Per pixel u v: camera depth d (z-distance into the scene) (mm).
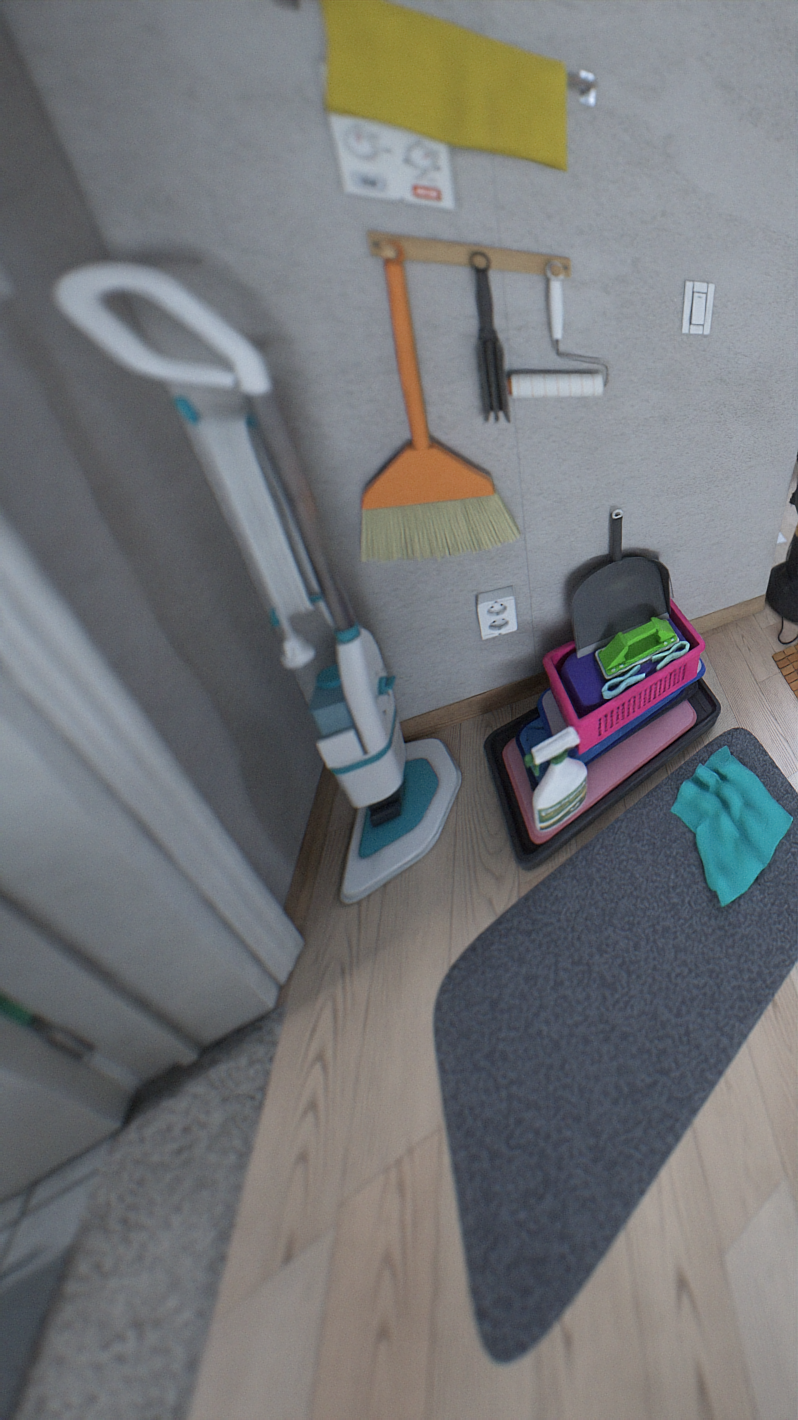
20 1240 541
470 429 849
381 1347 529
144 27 487
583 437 981
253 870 671
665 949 849
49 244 470
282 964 731
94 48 477
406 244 674
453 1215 603
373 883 847
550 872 921
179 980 597
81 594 470
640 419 1038
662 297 937
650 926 872
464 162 676
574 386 858
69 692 433
